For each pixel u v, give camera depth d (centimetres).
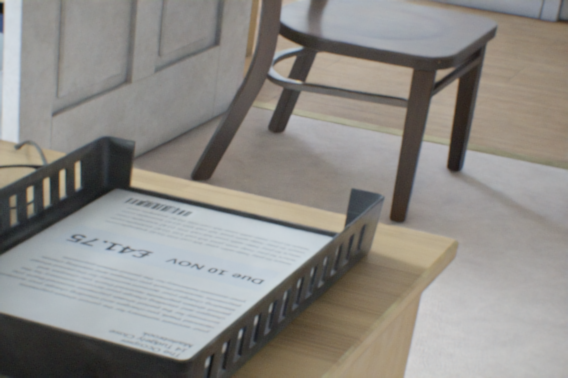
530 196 320.5
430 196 316.0
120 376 93.2
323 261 109.3
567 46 438.6
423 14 310.7
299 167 326.4
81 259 114.5
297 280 105.0
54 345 94.1
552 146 352.7
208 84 342.5
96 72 295.5
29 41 268.6
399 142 347.0
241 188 312.1
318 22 298.2
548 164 339.9
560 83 402.3
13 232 117.5
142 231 120.5
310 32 290.3
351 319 109.6
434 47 286.9
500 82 398.8
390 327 121.0
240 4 342.6
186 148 332.3
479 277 278.8
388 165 331.9
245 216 124.9
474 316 262.9
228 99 355.3
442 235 296.5
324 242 121.2
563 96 391.2
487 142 351.8
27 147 138.1
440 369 243.3
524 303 269.6
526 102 383.8
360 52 285.5
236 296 110.5
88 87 296.4
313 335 106.7
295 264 116.7
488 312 264.9
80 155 123.9
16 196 116.8
